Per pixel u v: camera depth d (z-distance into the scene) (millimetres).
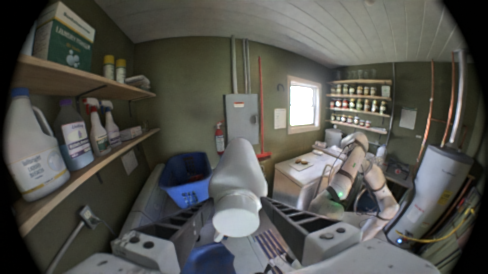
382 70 800
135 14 304
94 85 209
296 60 1324
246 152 211
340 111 1686
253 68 1151
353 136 341
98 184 305
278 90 1318
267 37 957
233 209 91
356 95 1199
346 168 287
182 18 529
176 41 770
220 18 624
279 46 1145
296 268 171
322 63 1474
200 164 1101
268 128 1435
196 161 1092
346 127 1629
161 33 623
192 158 1171
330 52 1046
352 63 1149
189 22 599
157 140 976
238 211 92
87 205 199
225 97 1046
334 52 1014
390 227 588
